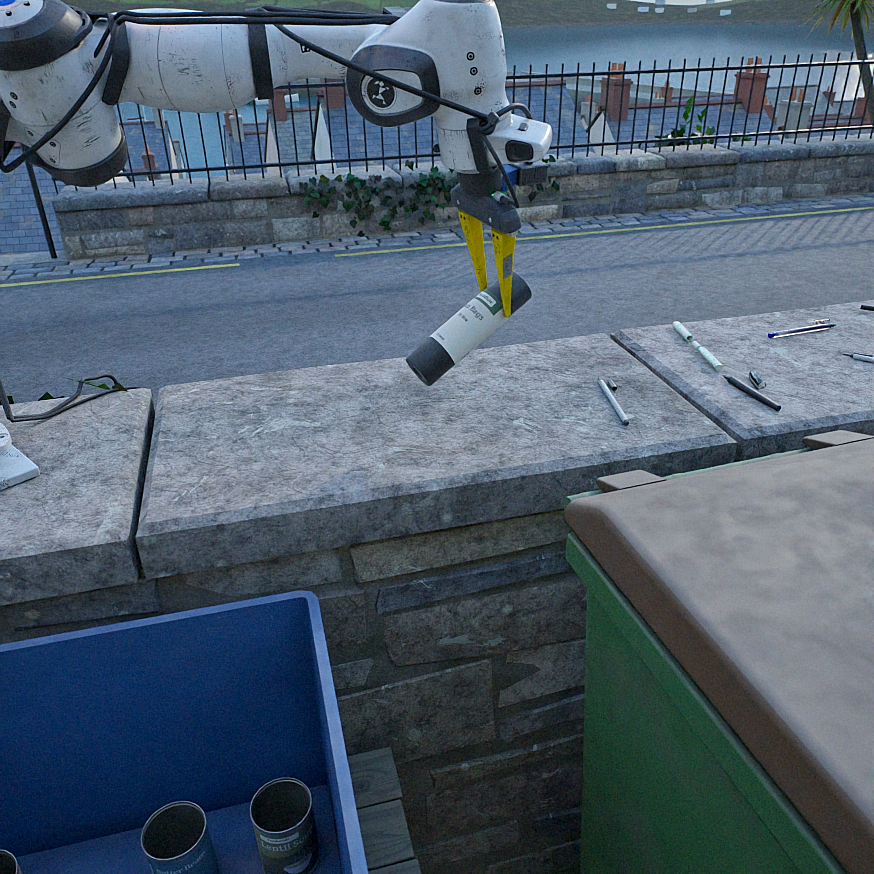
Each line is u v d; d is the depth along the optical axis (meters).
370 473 0.963
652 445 1.013
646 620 0.672
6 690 0.852
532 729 1.243
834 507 0.717
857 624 0.585
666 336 1.347
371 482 0.944
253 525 0.901
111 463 1.003
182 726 0.942
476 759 1.246
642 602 0.670
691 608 0.606
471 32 0.784
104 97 0.871
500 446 1.017
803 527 0.691
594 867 0.977
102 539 0.862
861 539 0.675
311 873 0.943
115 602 0.921
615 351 1.293
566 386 1.177
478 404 1.129
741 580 0.631
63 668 0.858
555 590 1.103
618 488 0.827
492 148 0.831
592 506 0.745
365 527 0.943
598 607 0.790
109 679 0.881
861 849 0.457
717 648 0.574
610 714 0.819
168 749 0.953
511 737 1.237
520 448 1.012
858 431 1.086
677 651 0.626
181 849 0.955
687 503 0.726
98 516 0.893
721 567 0.645
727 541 0.675
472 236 0.994
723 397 1.132
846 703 0.521
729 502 0.726
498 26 0.802
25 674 0.848
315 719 0.993
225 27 0.857
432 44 0.798
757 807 0.557
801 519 0.702
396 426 1.073
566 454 0.997
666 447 1.014
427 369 0.999
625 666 0.755
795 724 0.509
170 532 0.877
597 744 0.875
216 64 0.856
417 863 0.959
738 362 1.241
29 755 0.902
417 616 1.063
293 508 0.908
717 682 0.577
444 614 1.073
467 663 1.135
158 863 0.859
